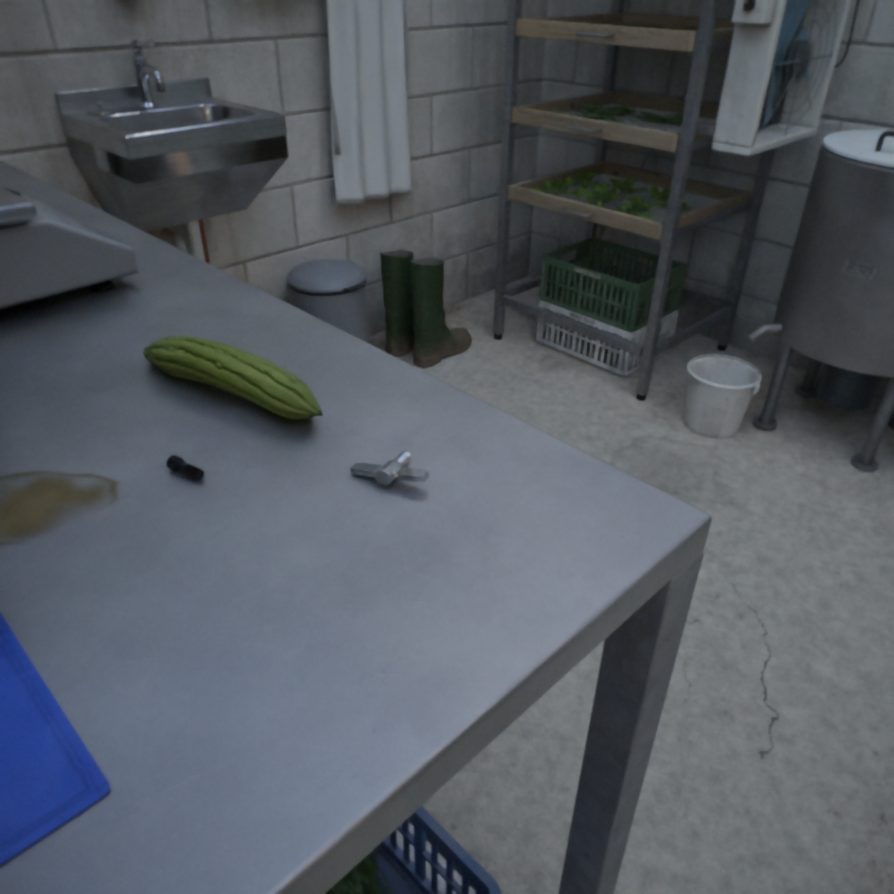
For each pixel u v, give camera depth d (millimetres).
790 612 1620
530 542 442
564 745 1340
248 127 1737
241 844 290
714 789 1272
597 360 2575
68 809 300
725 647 1536
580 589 409
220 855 286
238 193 1889
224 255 2226
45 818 297
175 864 283
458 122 2668
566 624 388
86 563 423
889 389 1956
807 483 2023
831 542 1818
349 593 405
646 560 430
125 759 320
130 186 1648
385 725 336
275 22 2050
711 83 2435
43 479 489
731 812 1238
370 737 330
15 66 1672
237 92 2055
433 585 411
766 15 1733
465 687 354
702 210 2228
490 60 2657
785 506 1936
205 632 381
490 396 2408
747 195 2401
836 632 1573
